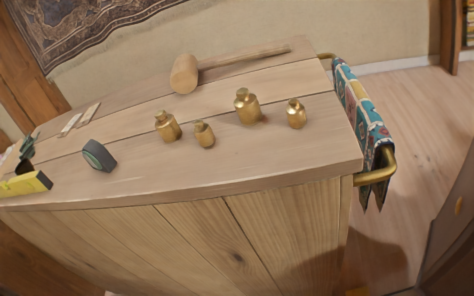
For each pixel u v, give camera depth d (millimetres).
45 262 894
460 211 468
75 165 544
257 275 617
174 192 380
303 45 581
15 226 680
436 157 1073
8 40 2342
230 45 1809
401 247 865
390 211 1010
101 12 1587
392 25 1488
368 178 330
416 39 1507
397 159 1187
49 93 3114
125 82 2094
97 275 874
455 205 530
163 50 1872
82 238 586
